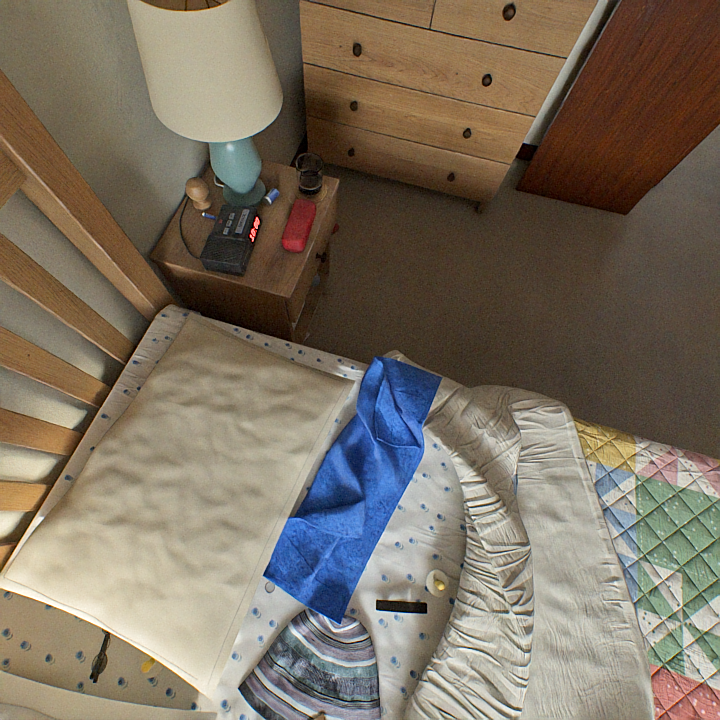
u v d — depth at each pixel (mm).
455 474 867
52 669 708
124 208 928
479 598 708
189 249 1045
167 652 644
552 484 853
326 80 1548
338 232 1870
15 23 621
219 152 951
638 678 721
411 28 1319
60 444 863
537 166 1895
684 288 1832
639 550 821
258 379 807
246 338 963
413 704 679
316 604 746
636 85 1550
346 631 735
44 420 882
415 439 877
